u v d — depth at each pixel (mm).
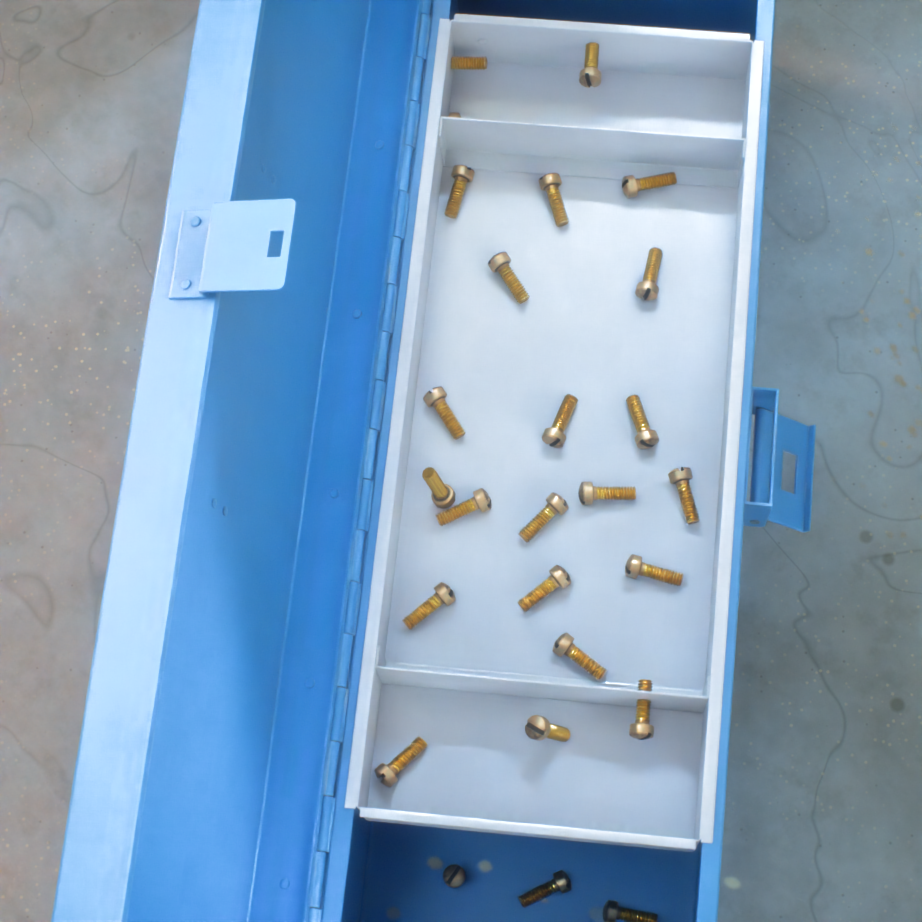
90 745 651
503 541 852
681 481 849
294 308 820
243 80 718
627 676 832
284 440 811
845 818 908
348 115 876
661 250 886
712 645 800
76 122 1036
